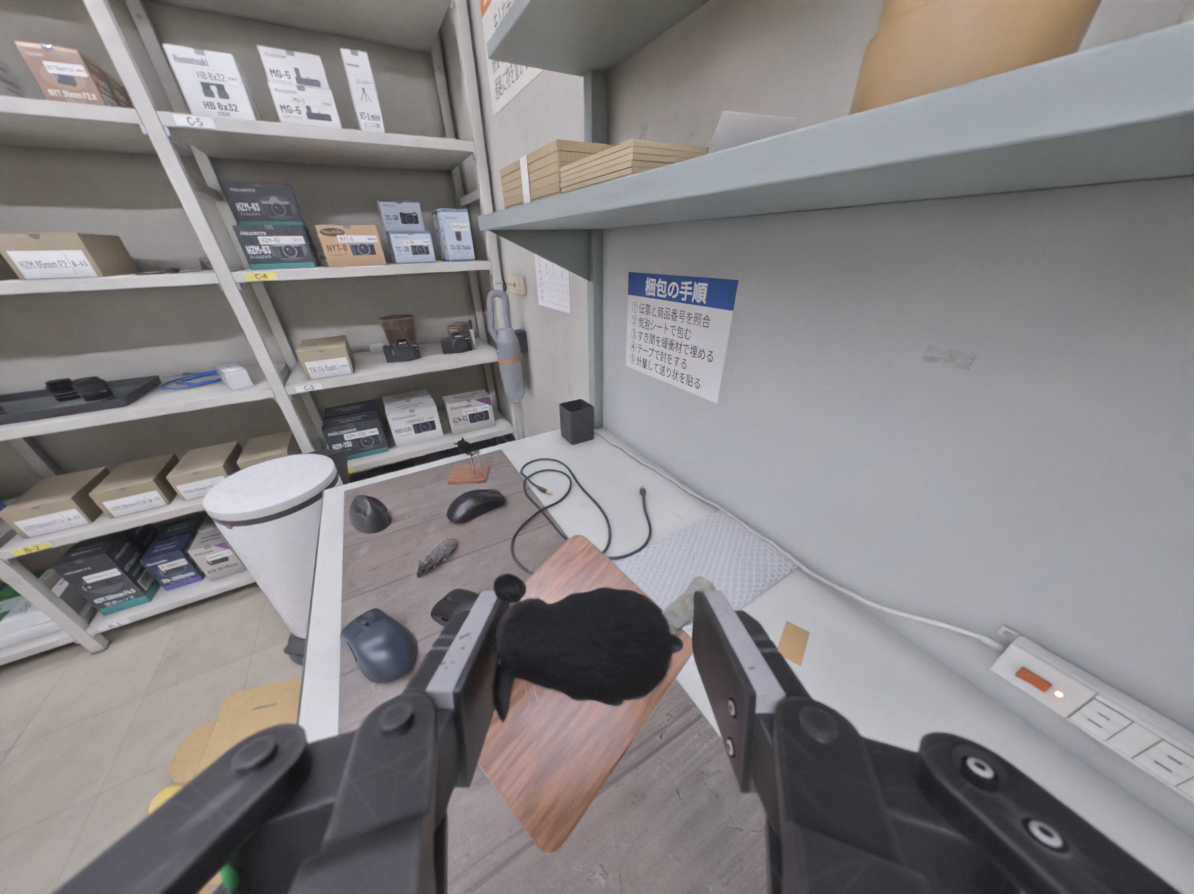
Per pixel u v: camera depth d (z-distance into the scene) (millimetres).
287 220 1329
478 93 1293
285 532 1122
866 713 423
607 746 137
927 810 51
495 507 764
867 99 225
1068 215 302
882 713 423
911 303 402
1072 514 342
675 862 325
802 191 275
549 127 963
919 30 196
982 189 299
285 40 1288
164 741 1156
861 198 339
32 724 1210
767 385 582
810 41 436
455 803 363
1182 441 284
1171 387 282
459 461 944
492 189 1416
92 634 1387
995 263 342
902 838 50
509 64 1052
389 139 1201
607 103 755
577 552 175
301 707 445
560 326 1218
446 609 520
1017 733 403
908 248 392
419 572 608
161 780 1071
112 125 967
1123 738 335
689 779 374
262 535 1097
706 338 664
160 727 1191
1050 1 173
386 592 588
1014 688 414
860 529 515
